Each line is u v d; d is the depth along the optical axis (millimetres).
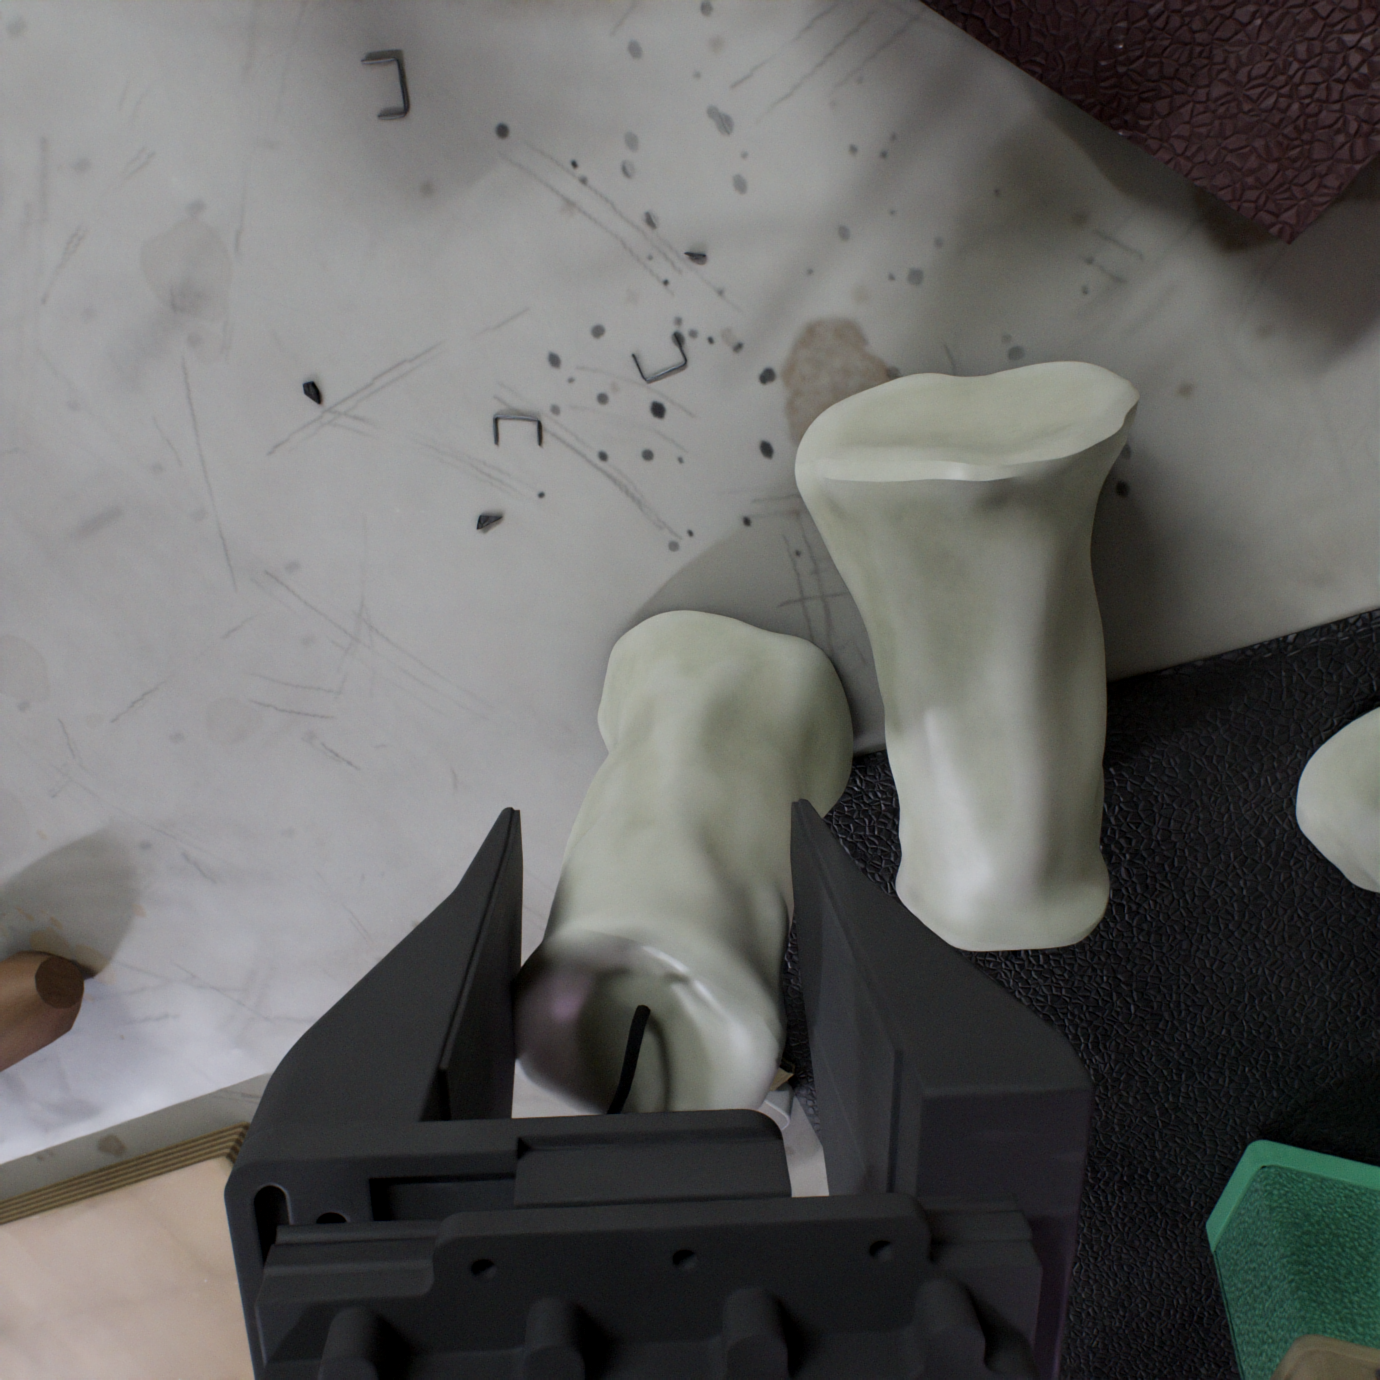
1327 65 202
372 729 316
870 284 244
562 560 284
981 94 226
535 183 246
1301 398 241
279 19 239
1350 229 226
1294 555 256
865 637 281
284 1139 134
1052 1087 141
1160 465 252
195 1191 394
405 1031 151
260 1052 381
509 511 281
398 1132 135
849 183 236
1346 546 253
